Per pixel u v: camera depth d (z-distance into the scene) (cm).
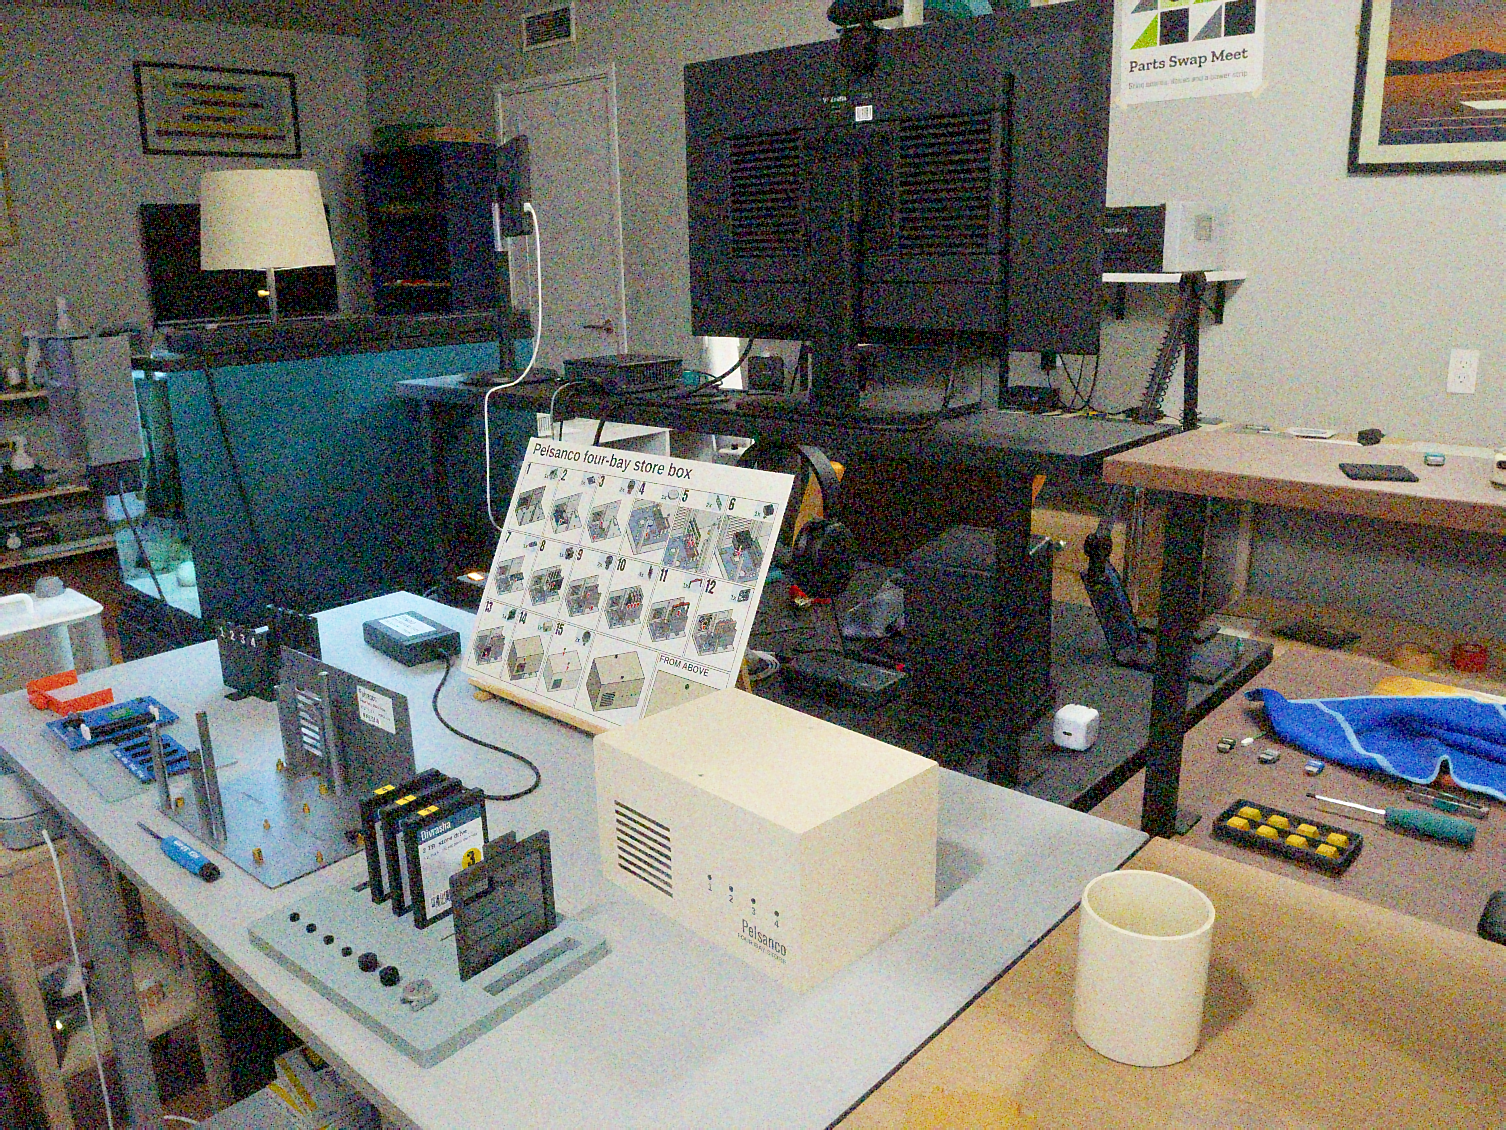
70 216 508.3
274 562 164.2
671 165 466.8
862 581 183.7
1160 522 324.4
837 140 118.7
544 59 504.7
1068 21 103.0
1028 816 102.8
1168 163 333.0
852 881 80.4
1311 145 305.7
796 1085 70.0
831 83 117.0
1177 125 328.8
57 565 505.7
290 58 570.7
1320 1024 73.7
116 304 529.8
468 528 188.3
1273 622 313.3
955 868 94.5
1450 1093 66.8
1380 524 314.6
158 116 528.2
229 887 93.4
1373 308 304.2
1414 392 301.7
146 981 166.7
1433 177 287.6
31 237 497.9
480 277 543.0
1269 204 316.5
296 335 161.0
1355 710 124.8
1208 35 316.9
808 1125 66.7
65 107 498.6
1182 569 94.8
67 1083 180.8
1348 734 120.0
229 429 156.1
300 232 300.5
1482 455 278.0
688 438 402.7
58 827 148.1
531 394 150.2
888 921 84.5
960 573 118.2
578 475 133.0
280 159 576.2
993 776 112.3
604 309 512.7
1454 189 284.9
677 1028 75.6
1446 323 292.9
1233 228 324.6
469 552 189.2
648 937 85.9
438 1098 69.3
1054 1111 67.1
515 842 80.4
